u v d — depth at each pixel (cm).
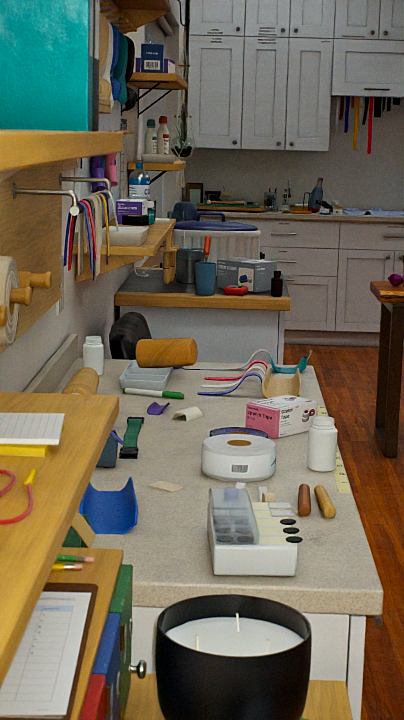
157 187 740.2
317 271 845.1
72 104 114.0
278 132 852.2
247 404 229.9
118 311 425.2
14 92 114.0
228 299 406.4
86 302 332.4
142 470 202.8
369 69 841.9
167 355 276.0
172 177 788.9
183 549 165.1
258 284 421.3
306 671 125.2
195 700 121.8
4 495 102.5
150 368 278.9
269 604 134.4
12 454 115.0
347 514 182.3
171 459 210.1
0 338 172.3
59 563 139.0
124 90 368.5
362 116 887.1
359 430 615.8
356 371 769.5
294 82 845.8
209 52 844.6
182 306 407.3
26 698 105.0
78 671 110.9
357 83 842.5
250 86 847.1
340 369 774.6
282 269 845.5
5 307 156.2
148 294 409.0
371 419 640.4
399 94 842.2
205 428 232.6
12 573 84.7
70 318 300.8
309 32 839.5
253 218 837.3
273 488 194.6
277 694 121.9
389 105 851.4
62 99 114.0
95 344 277.9
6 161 68.5
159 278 453.9
